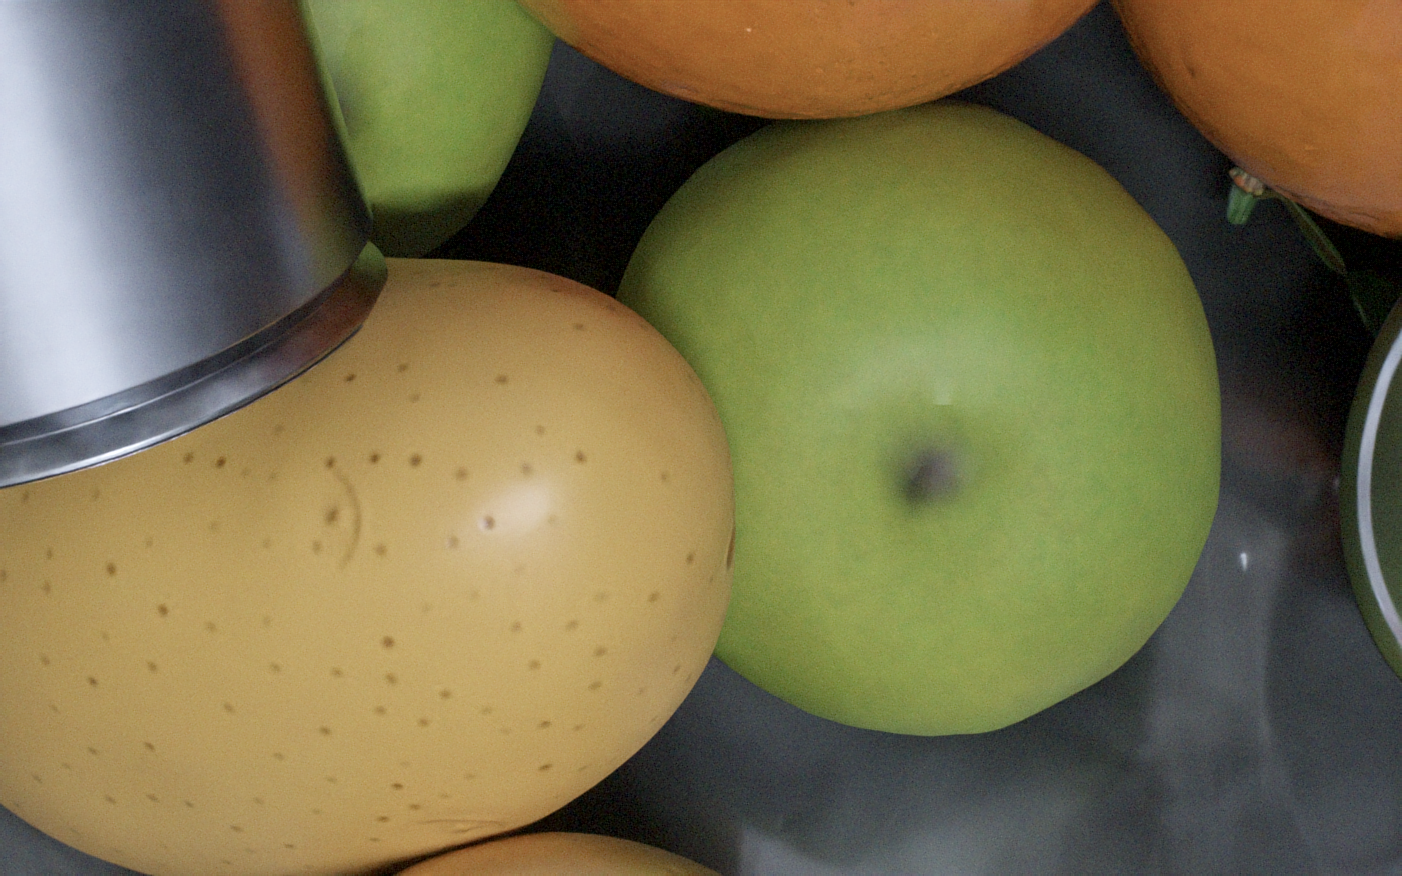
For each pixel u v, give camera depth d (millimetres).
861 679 400
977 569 392
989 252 389
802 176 399
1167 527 399
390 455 361
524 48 419
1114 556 395
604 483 360
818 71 385
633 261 416
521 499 358
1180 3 414
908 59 385
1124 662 414
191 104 353
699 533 369
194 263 356
